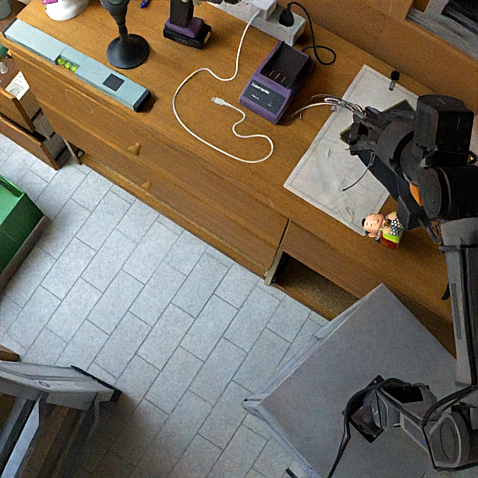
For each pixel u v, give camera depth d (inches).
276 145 42.71
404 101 44.52
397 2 39.67
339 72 45.11
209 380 65.97
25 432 45.76
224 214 52.40
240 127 43.03
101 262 69.67
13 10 67.08
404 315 39.56
